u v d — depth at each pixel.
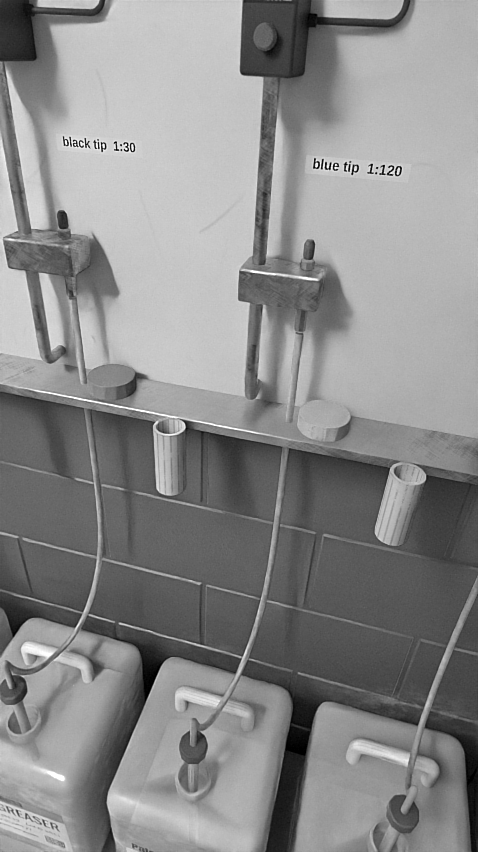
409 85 0.535
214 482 0.911
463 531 0.827
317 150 0.588
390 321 0.666
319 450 0.696
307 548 0.935
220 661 1.187
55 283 0.765
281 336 0.716
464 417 0.707
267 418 0.736
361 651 1.042
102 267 0.732
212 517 0.957
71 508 1.047
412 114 0.547
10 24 0.563
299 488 0.868
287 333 0.711
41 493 1.047
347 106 0.559
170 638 1.192
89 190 0.680
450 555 0.863
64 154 0.664
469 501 0.800
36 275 0.715
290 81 0.560
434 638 0.969
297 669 1.128
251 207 0.638
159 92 0.599
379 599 0.954
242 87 0.575
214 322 0.731
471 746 1.108
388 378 0.707
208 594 1.075
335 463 0.824
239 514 0.940
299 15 0.480
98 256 0.725
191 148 0.621
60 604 1.236
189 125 0.609
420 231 0.603
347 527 0.885
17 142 0.672
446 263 0.613
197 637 1.161
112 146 0.643
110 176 0.663
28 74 0.626
